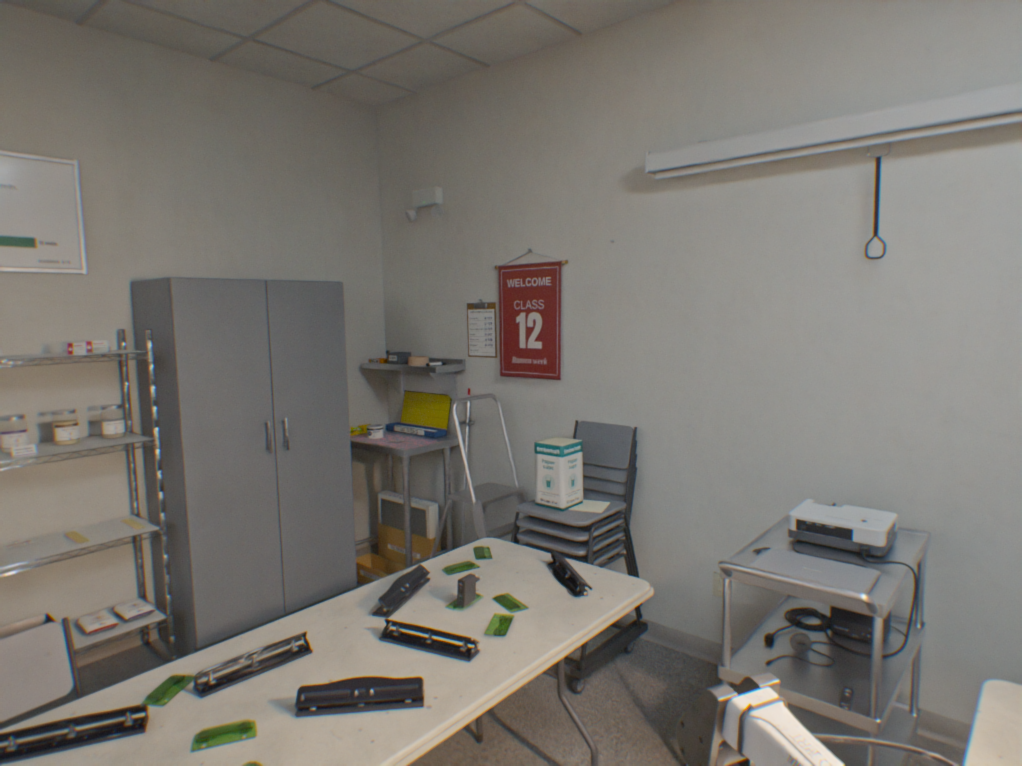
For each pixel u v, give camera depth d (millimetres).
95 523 3102
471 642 1752
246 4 2830
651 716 2649
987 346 2267
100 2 2766
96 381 3108
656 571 3207
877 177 2372
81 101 3000
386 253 4320
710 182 2855
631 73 3053
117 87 3109
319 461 3521
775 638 2246
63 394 3008
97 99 3049
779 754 676
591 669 2799
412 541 4028
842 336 2566
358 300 4228
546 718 2649
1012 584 2280
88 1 2769
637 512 3247
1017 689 1528
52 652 1833
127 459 3230
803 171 2604
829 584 1845
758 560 2031
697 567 3062
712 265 2883
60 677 1834
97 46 3036
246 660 1682
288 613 3481
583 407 3402
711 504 2988
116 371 3172
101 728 1435
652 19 2961
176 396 2958
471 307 3853
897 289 2429
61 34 2927
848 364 2561
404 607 2024
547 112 3382
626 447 3141
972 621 2368
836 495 2634
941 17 2266
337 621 1939
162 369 3033
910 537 2267
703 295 2923
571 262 3369
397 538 4123
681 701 2747
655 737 2518
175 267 3356
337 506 3624
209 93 3439
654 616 3237
